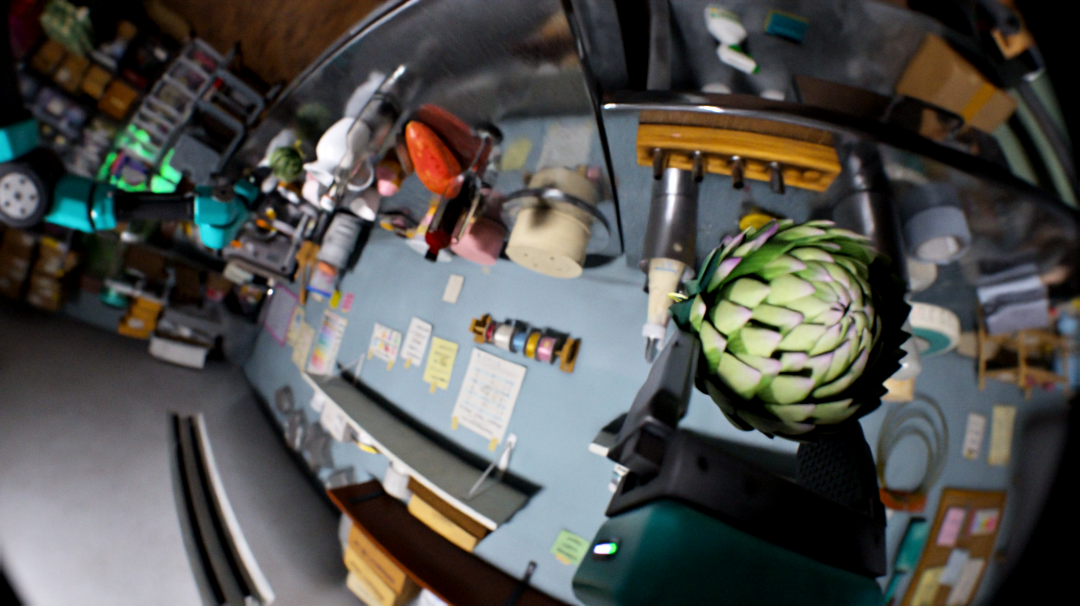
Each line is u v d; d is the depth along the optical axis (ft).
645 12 2.324
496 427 2.918
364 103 1.473
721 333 0.319
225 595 1.070
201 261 5.699
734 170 0.916
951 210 0.396
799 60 1.410
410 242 3.161
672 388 0.283
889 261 0.167
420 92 1.308
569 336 2.920
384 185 2.340
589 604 0.168
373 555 2.101
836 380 0.205
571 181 1.750
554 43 0.862
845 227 0.822
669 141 1.016
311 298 5.483
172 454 2.069
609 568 0.169
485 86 1.180
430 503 2.192
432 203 2.801
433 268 4.055
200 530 1.469
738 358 0.289
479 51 0.983
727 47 1.344
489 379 3.128
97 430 1.476
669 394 0.277
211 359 5.966
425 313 3.852
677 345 0.336
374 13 2.370
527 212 2.231
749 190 1.166
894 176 0.556
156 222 4.384
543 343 2.687
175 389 3.733
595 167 1.533
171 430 2.424
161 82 2.898
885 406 1.246
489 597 1.861
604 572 0.171
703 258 2.032
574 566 2.067
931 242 0.577
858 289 0.195
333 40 3.677
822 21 0.979
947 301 0.729
